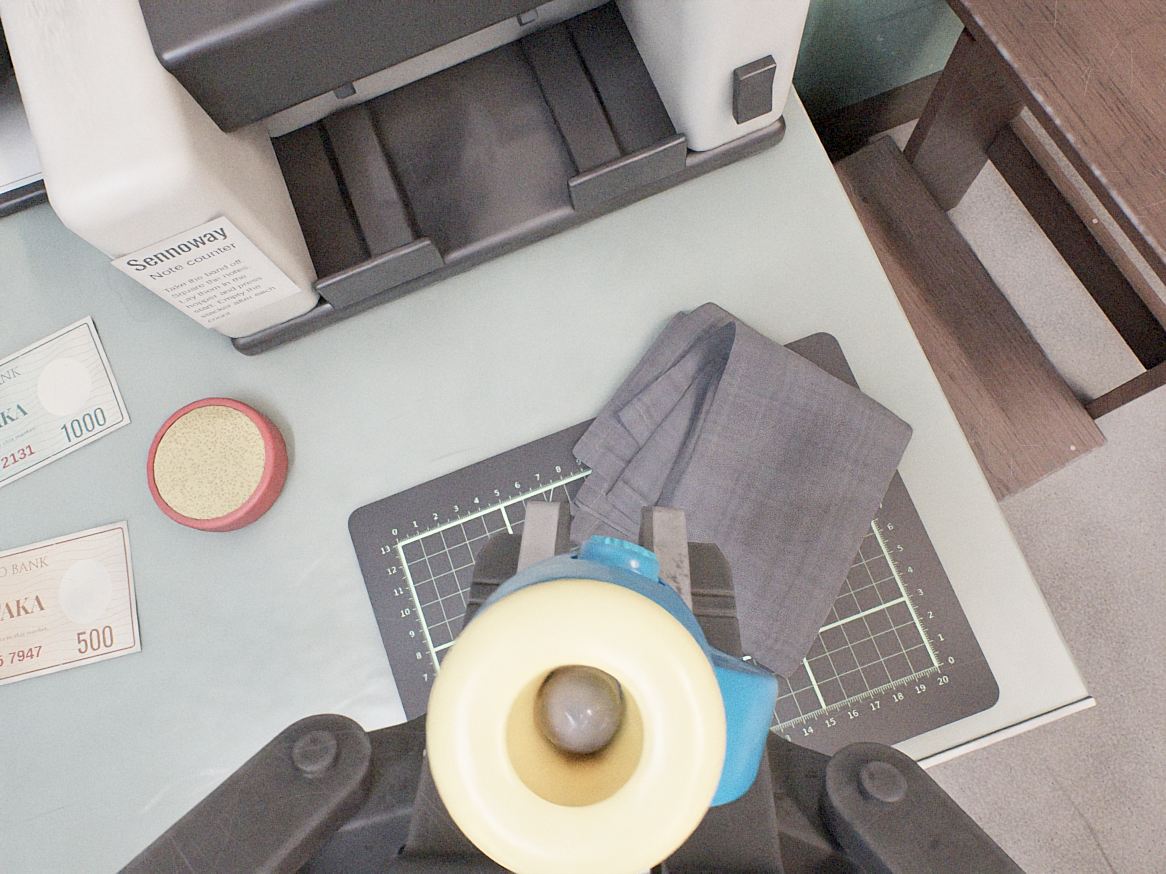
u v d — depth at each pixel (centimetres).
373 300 41.6
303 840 9.3
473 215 41.4
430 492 40.8
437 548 40.2
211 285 35.3
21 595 41.8
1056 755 105.5
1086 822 103.7
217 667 40.3
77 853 39.1
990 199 120.7
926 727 36.6
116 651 40.7
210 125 32.9
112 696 40.5
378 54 33.4
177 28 30.3
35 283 45.4
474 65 43.1
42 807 39.7
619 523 38.8
